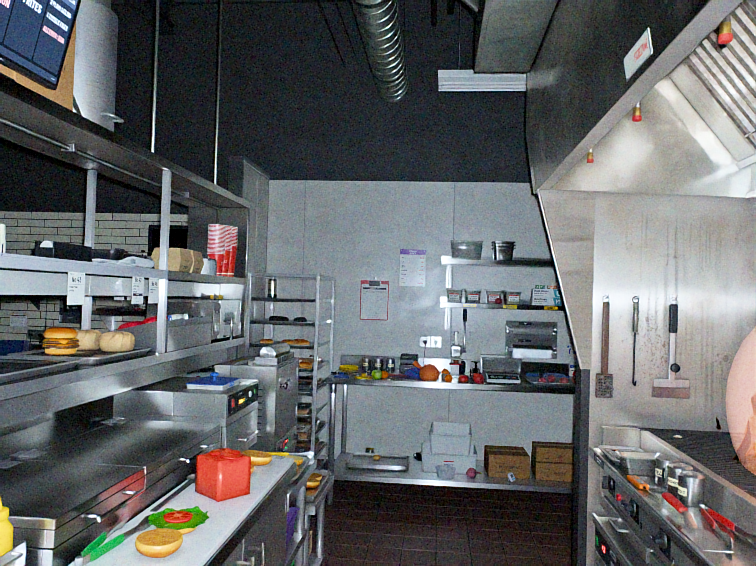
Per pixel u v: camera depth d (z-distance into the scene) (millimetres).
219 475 1652
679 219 2610
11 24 1445
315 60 5177
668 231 2613
